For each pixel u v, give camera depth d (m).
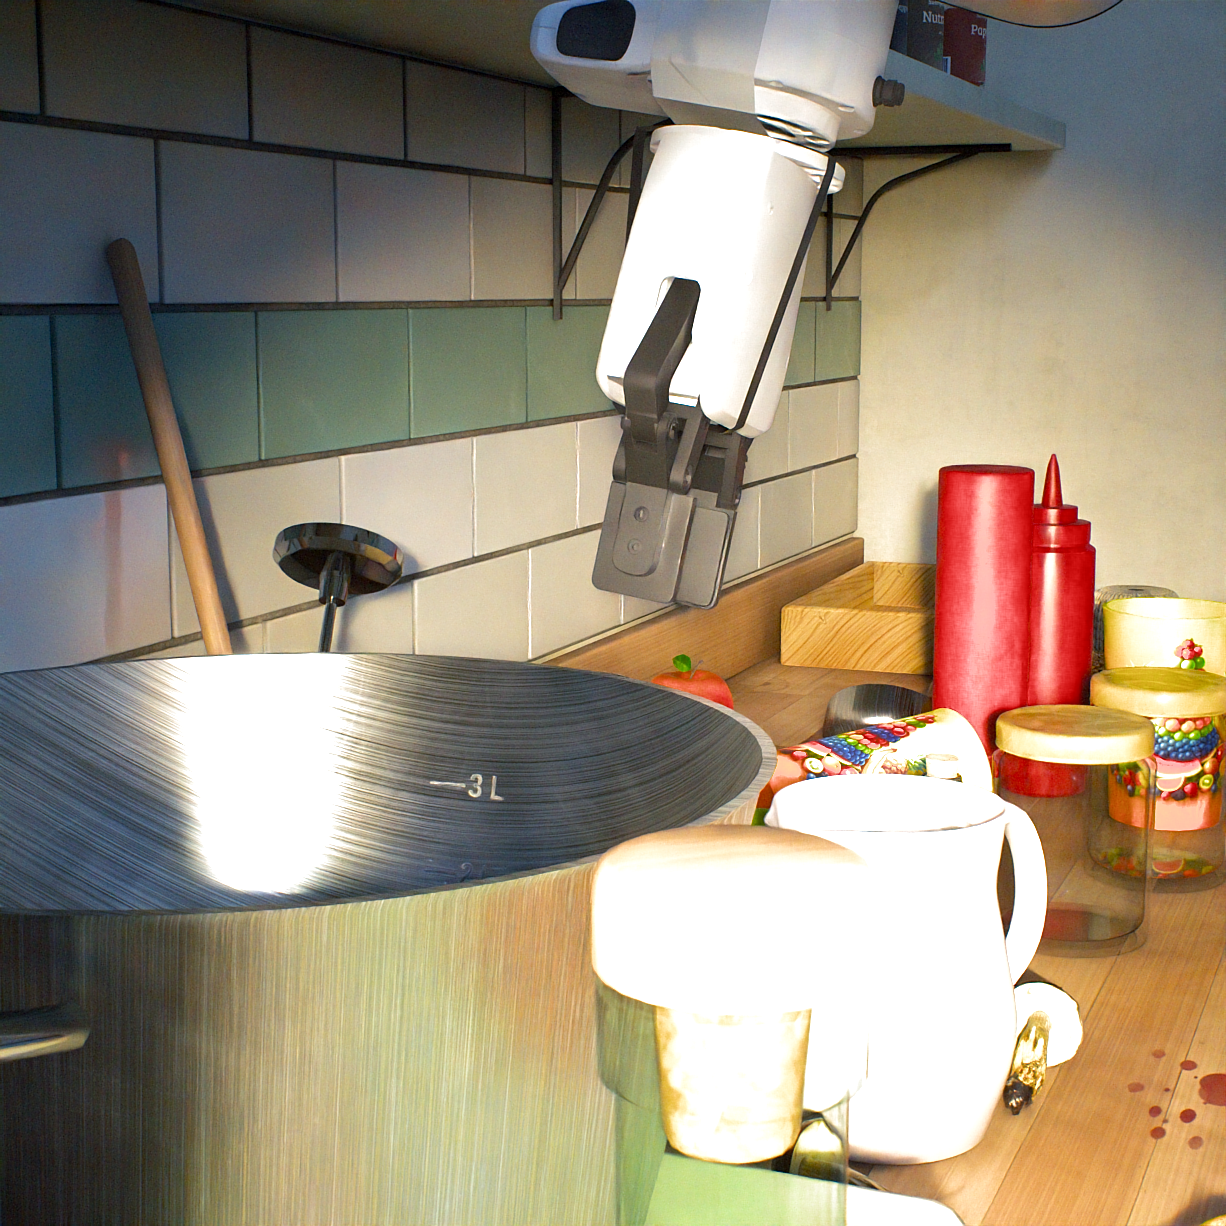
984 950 0.709
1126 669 1.080
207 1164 0.373
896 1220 0.535
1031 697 1.216
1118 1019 0.854
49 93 0.810
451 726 0.589
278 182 0.969
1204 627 1.125
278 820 0.593
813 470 1.818
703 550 0.780
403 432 1.100
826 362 1.832
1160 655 1.132
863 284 1.931
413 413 1.110
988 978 0.709
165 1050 0.362
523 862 0.574
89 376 0.844
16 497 0.811
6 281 0.793
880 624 1.623
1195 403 1.827
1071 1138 0.734
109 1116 0.368
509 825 0.578
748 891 0.214
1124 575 1.874
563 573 1.312
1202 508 1.838
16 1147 0.373
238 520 0.956
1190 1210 0.677
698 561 0.780
